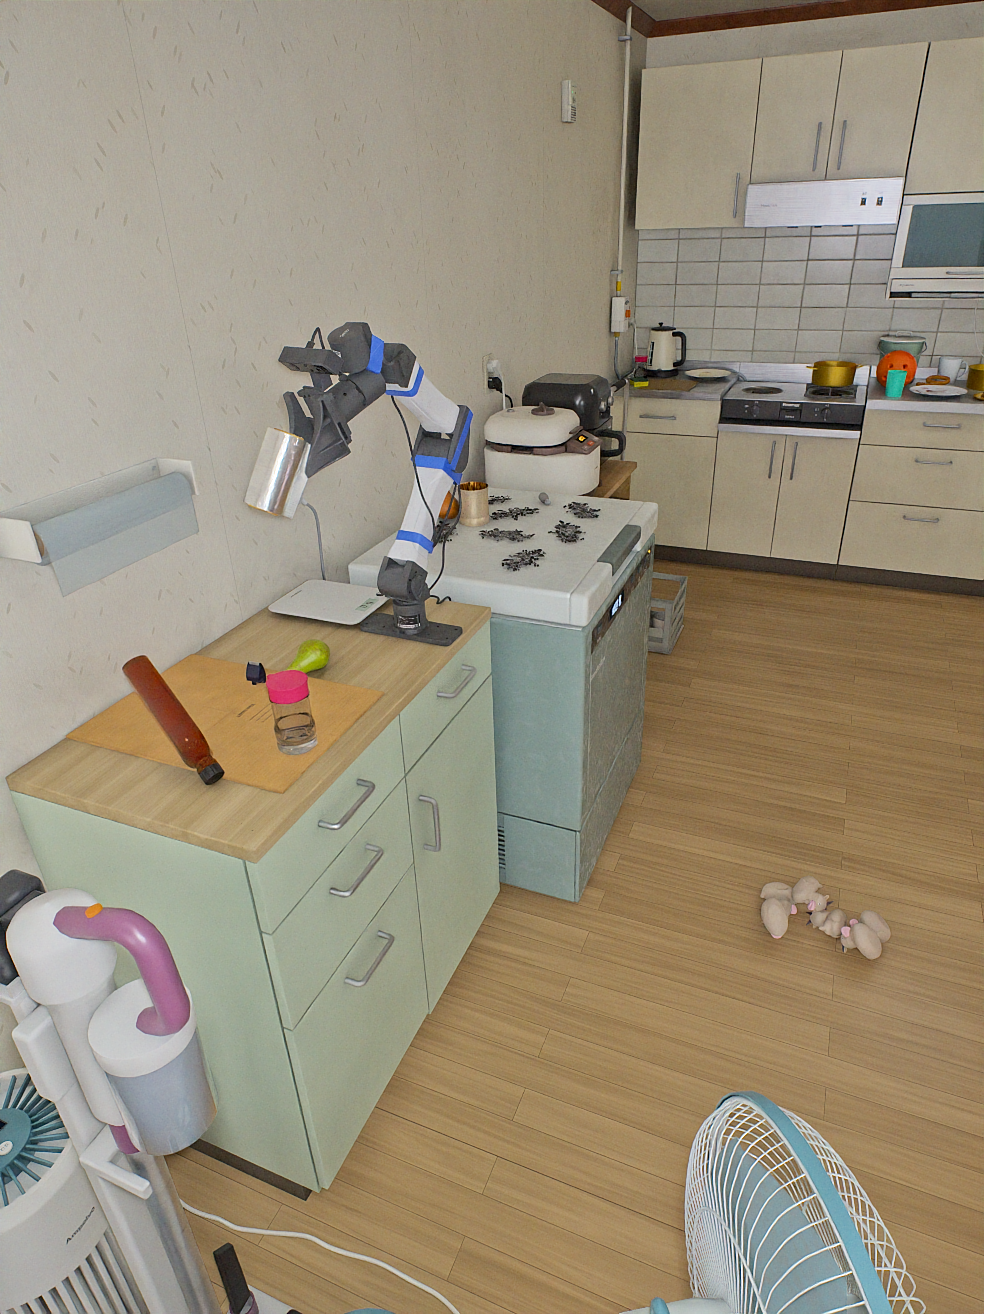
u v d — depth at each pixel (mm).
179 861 1155
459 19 2135
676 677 3151
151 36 1283
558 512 2169
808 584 3881
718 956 1972
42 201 1160
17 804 1258
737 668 3197
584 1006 1859
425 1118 1640
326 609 1691
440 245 2231
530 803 2006
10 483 1183
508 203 2589
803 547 3847
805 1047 1752
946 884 2155
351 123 1785
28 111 1121
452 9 2095
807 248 3776
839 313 3843
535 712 1875
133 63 1261
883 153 3262
